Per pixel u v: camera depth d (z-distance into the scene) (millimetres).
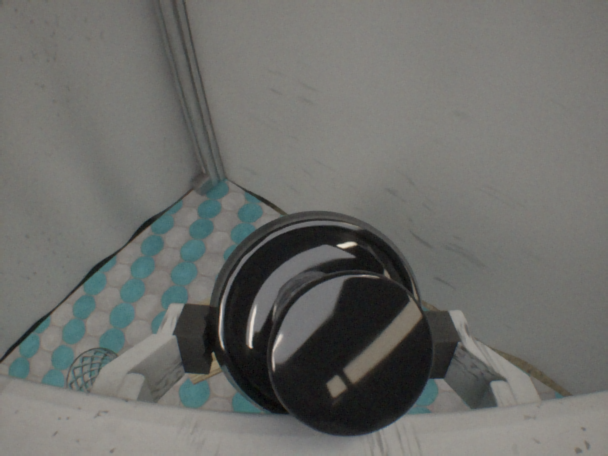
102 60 442
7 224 431
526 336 450
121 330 546
